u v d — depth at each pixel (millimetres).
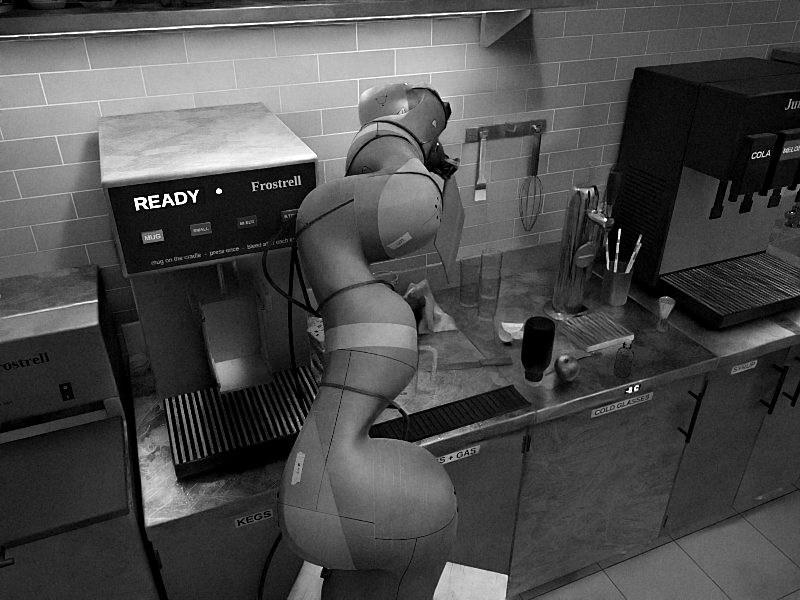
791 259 2159
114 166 1081
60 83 1351
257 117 1365
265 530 1353
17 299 1395
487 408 1477
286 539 837
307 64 1529
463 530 1624
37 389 1325
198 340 1417
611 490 1806
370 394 857
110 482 1245
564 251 1750
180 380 1446
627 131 1931
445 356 1672
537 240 2061
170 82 1432
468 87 1719
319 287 931
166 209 1076
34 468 1279
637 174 1927
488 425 1439
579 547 1882
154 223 1079
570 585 2045
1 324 1306
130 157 1125
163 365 1412
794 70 1804
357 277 919
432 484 832
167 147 1176
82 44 1334
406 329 902
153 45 1385
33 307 1365
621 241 2051
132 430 1540
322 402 867
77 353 1323
